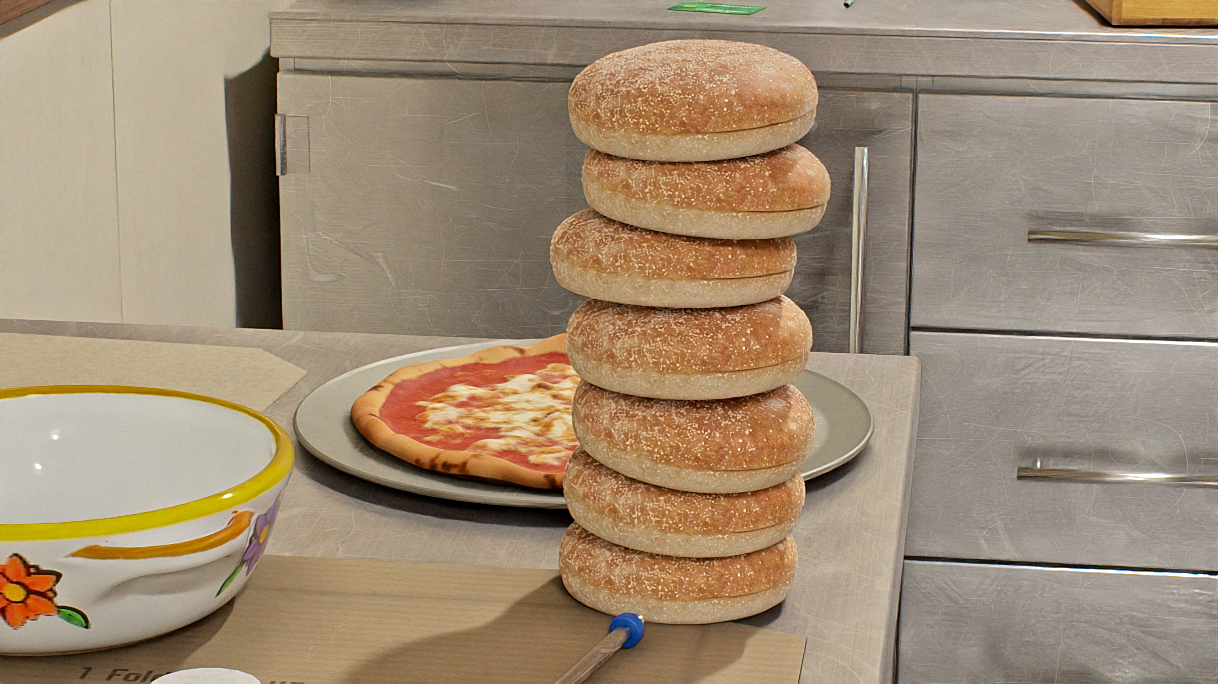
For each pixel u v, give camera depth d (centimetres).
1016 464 281.0
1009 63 269.4
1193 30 273.5
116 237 248.8
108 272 247.0
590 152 128.6
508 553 140.2
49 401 140.5
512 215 281.2
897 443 158.2
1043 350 277.7
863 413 160.3
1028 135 272.5
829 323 279.8
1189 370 276.3
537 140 278.9
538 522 144.7
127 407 140.6
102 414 140.8
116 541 121.5
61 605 122.5
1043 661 285.8
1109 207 273.3
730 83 124.3
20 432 140.3
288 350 175.9
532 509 146.7
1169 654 283.9
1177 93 271.9
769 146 124.9
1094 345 276.9
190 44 269.3
